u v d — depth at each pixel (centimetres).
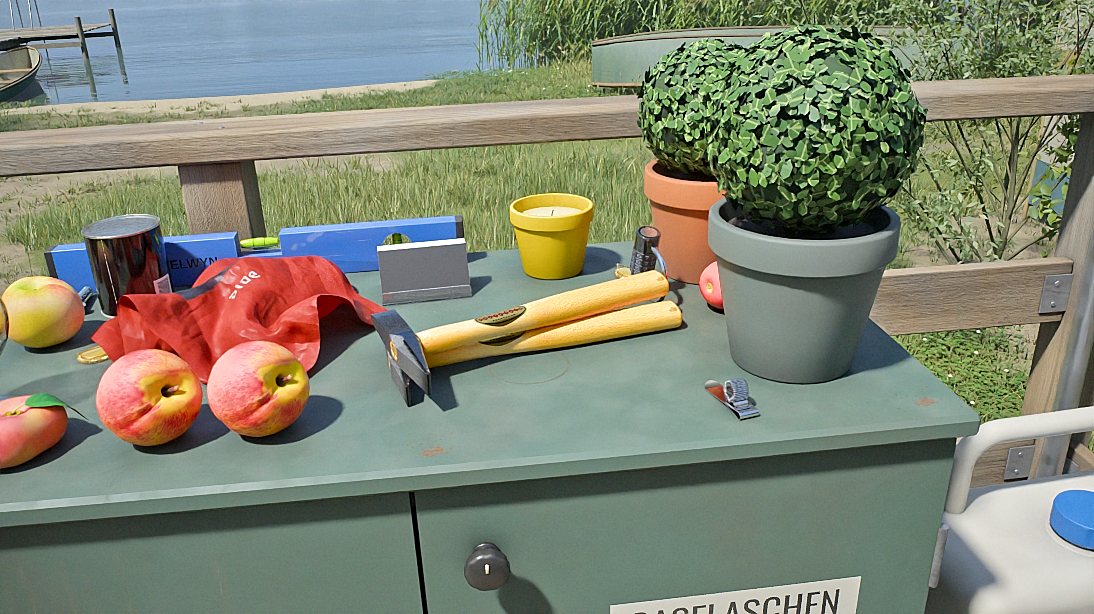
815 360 68.9
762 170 62.3
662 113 84.3
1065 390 114.6
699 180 89.0
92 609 63.4
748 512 67.0
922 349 341.3
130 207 567.8
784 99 60.2
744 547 68.3
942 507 69.2
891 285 113.3
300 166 686.0
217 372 62.8
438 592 66.5
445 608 67.1
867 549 70.0
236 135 92.7
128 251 84.7
